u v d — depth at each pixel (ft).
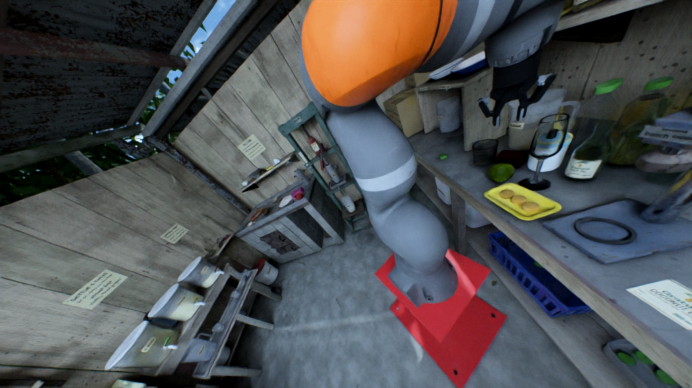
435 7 0.451
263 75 4.521
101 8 2.550
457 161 2.435
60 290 3.086
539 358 2.258
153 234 4.756
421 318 1.710
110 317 3.494
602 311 0.985
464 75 2.072
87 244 3.607
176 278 4.823
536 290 2.319
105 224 3.976
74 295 3.197
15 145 3.338
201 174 6.188
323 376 3.539
